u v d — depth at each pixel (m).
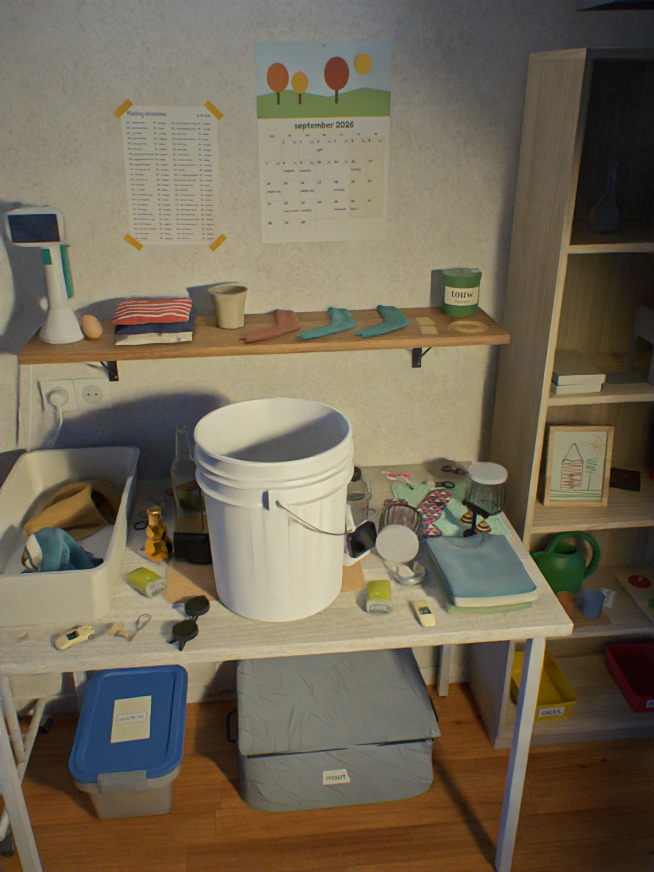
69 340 1.646
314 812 1.986
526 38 1.633
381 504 1.860
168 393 1.911
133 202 1.705
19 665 1.367
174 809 2.001
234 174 1.700
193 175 1.692
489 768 2.104
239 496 1.335
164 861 1.867
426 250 1.812
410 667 2.169
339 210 1.750
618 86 1.681
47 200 1.689
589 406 2.020
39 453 1.864
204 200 1.717
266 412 1.564
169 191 1.702
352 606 1.500
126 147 1.655
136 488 1.887
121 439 1.954
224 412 1.518
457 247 1.816
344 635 1.422
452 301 1.768
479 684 2.271
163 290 1.798
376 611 1.478
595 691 2.254
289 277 1.811
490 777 2.077
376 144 1.695
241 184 1.710
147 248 1.753
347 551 1.585
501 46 1.635
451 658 2.373
